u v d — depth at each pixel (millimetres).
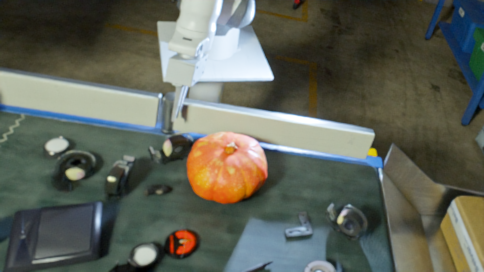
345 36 3654
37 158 1018
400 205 1287
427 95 3226
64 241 842
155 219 969
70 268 839
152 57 2744
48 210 870
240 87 2727
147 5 3238
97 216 894
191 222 986
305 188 1154
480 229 1250
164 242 931
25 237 826
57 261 822
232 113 1180
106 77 2484
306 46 3352
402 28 4083
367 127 2730
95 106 1135
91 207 900
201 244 949
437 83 3410
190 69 1062
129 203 985
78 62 2526
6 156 1001
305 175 1191
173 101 1143
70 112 1137
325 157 1274
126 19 3015
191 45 1032
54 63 2467
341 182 1204
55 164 1017
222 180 1001
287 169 1192
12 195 929
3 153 1005
